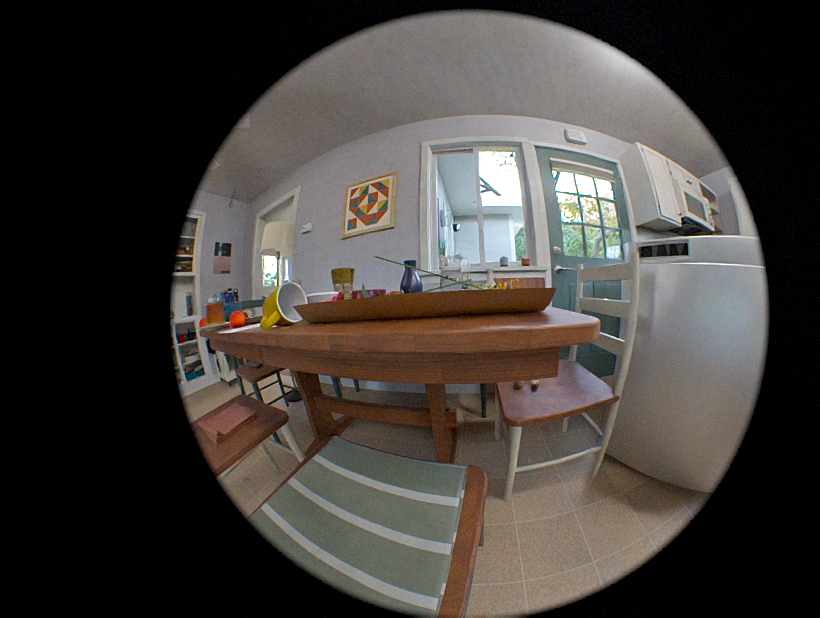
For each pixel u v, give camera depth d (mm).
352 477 239
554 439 824
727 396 186
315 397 704
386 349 205
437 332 201
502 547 316
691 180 762
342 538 112
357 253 1320
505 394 588
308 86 376
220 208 771
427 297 265
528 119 1106
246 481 254
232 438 180
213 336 233
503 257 1258
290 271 1340
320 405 708
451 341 201
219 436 141
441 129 1154
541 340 197
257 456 430
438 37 333
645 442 436
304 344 210
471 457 772
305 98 463
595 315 1325
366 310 277
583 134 1049
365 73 494
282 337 211
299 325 287
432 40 352
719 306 236
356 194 1243
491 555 289
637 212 1114
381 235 1297
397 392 1432
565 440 798
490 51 460
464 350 202
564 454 704
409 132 1161
